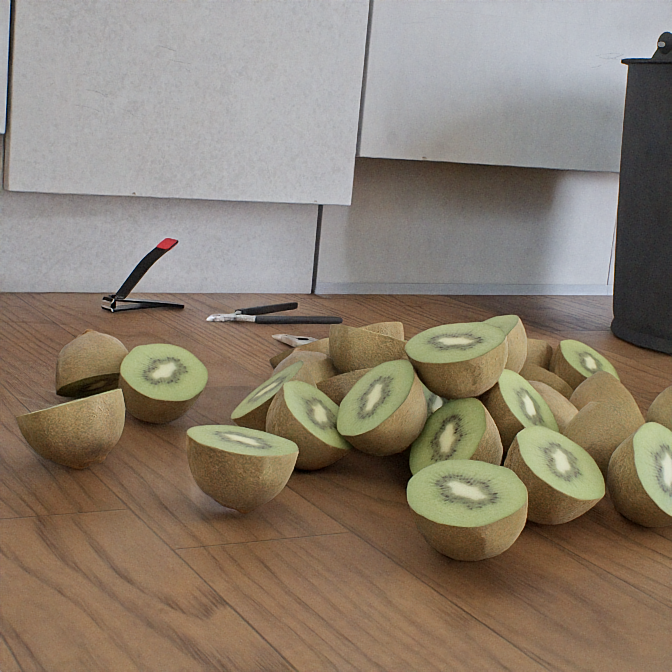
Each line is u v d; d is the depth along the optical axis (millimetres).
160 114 1180
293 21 1223
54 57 1124
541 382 801
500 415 727
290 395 726
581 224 1522
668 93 1161
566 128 1401
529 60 1360
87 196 1231
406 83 1295
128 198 1251
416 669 495
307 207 1345
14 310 1130
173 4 1164
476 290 1468
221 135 1213
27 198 1204
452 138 1335
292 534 631
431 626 537
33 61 1116
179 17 1170
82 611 520
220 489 634
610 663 517
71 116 1142
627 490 676
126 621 514
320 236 1360
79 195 1227
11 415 797
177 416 798
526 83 1364
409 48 1289
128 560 579
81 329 1075
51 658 477
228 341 1081
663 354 1203
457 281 1455
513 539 595
